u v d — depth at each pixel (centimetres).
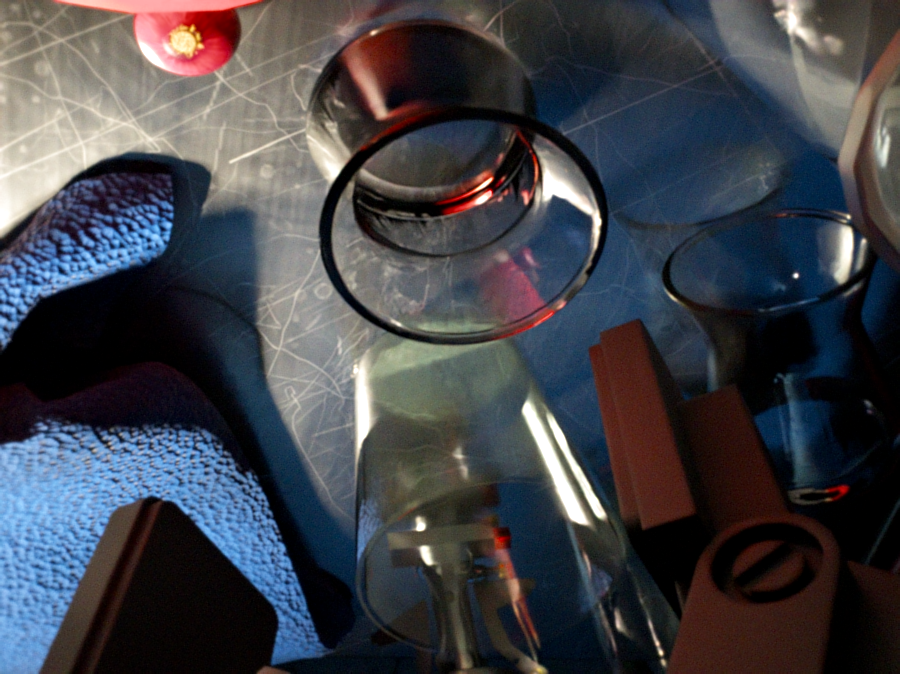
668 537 9.5
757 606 8.5
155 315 31.3
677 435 10.7
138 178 28.1
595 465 37.3
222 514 33.9
